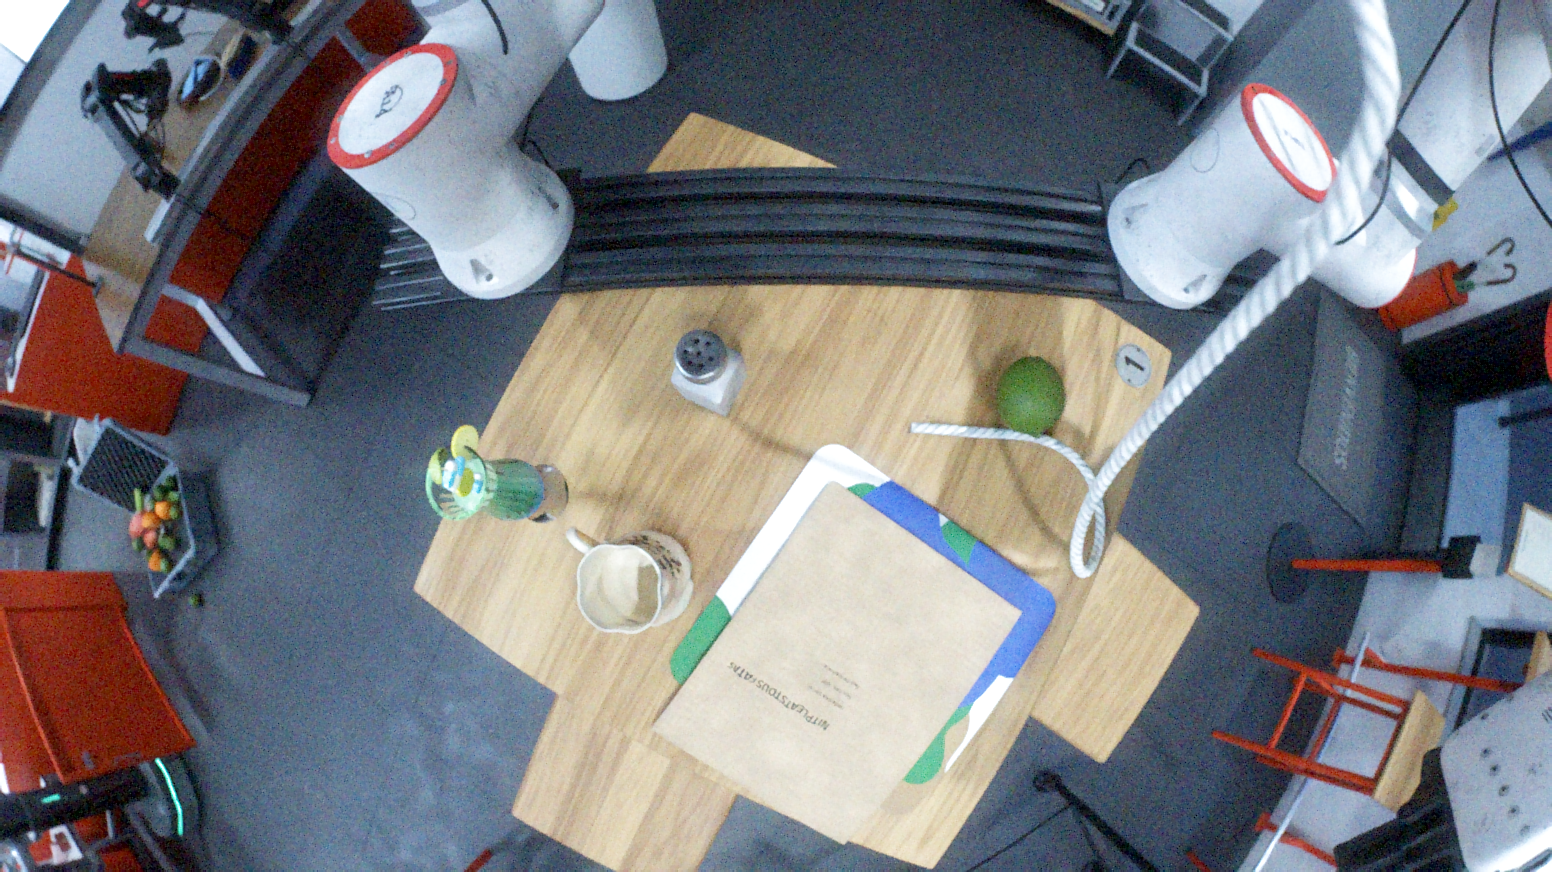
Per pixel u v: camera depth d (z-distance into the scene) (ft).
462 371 5.204
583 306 1.668
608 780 2.370
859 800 1.429
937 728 1.459
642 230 1.596
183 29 2.449
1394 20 2.086
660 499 1.583
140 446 3.998
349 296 5.361
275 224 5.577
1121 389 1.625
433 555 1.559
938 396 1.622
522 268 1.473
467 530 1.570
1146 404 1.618
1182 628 2.450
